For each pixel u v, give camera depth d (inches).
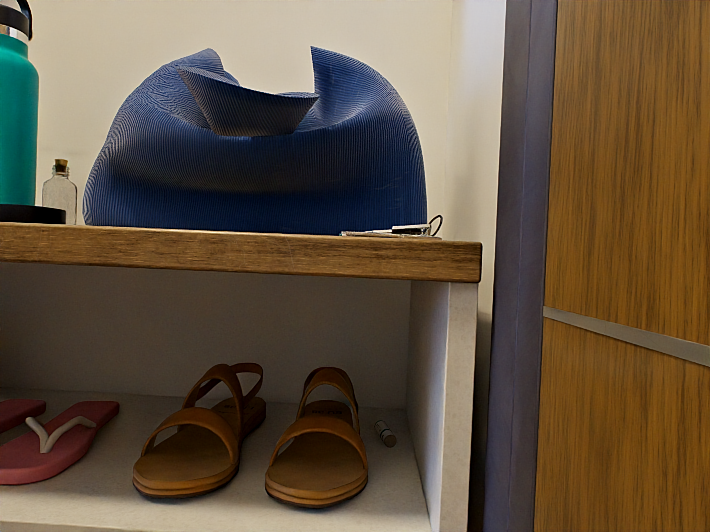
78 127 27.62
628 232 6.40
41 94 27.70
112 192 17.90
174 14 27.38
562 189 8.74
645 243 5.99
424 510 15.44
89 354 27.64
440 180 26.83
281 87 27.16
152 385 27.50
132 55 27.48
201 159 16.01
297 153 15.90
